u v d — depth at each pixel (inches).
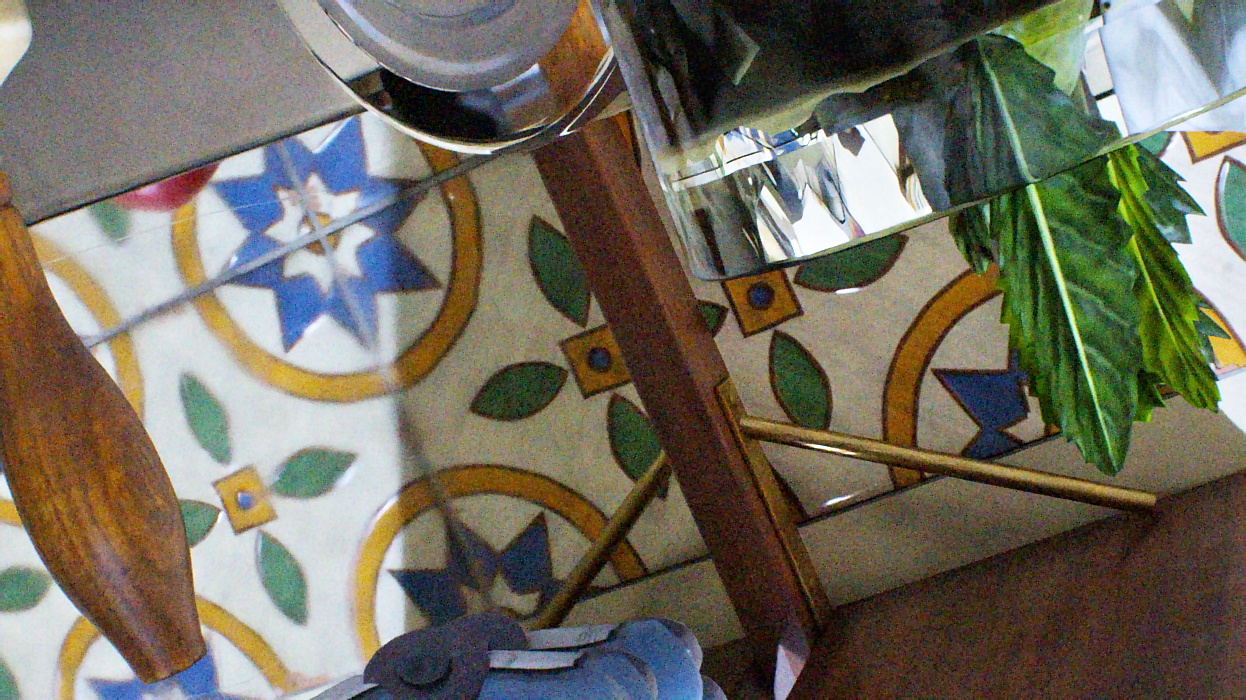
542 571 24.61
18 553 16.06
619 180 30.26
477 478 23.93
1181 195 7.05
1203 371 6.28
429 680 5.88
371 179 24.13
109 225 18.85
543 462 25.72
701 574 29.18
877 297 30.66
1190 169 28.55
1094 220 6.00
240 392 19.94
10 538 16.04
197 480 18.75
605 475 27.33
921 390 30.84
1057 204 6.02
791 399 31.58
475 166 27.01
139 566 11.89
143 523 11.90
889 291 30.57
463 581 22.73
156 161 19.14
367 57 13.27
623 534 27.18
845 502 31.77
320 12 13.41
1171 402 29.59
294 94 22.14
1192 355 6.33
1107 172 6.70
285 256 21.67
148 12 19.91
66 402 11.77
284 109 21.81
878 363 30.95
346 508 21.01
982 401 30.57
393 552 21.56
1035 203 5.99
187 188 20.34
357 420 21.85
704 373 30.66
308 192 22.61
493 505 24.05
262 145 22.03
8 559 15.92
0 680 15.32
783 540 31.05
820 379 31.33
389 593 21.18
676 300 30.67
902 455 30.23
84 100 18.36
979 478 29.92
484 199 26.90
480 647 6.00
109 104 18.72
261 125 21.24
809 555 32.22
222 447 19.32
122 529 11.81
